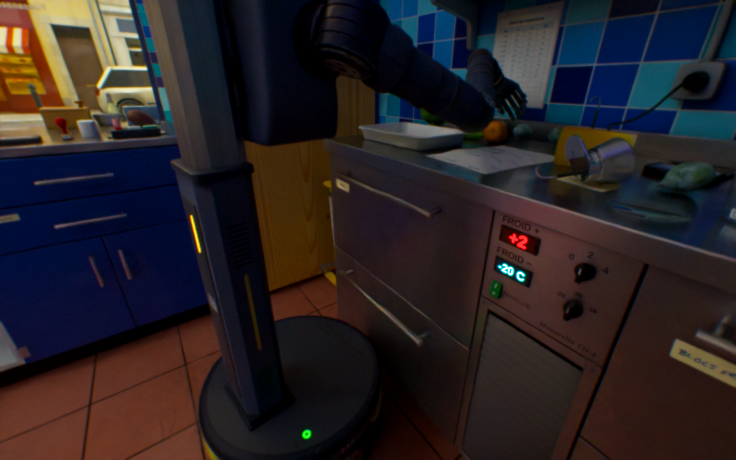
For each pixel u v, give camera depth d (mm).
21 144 1017
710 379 396
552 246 521
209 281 681
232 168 585
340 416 836
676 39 752
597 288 478
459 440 857
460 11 1076
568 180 611
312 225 1730
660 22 767
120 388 1205
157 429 1064
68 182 1065
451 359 805
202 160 566
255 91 550
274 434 792
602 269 466
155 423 1083
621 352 472
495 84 942
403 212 826
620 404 491
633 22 806
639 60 813
